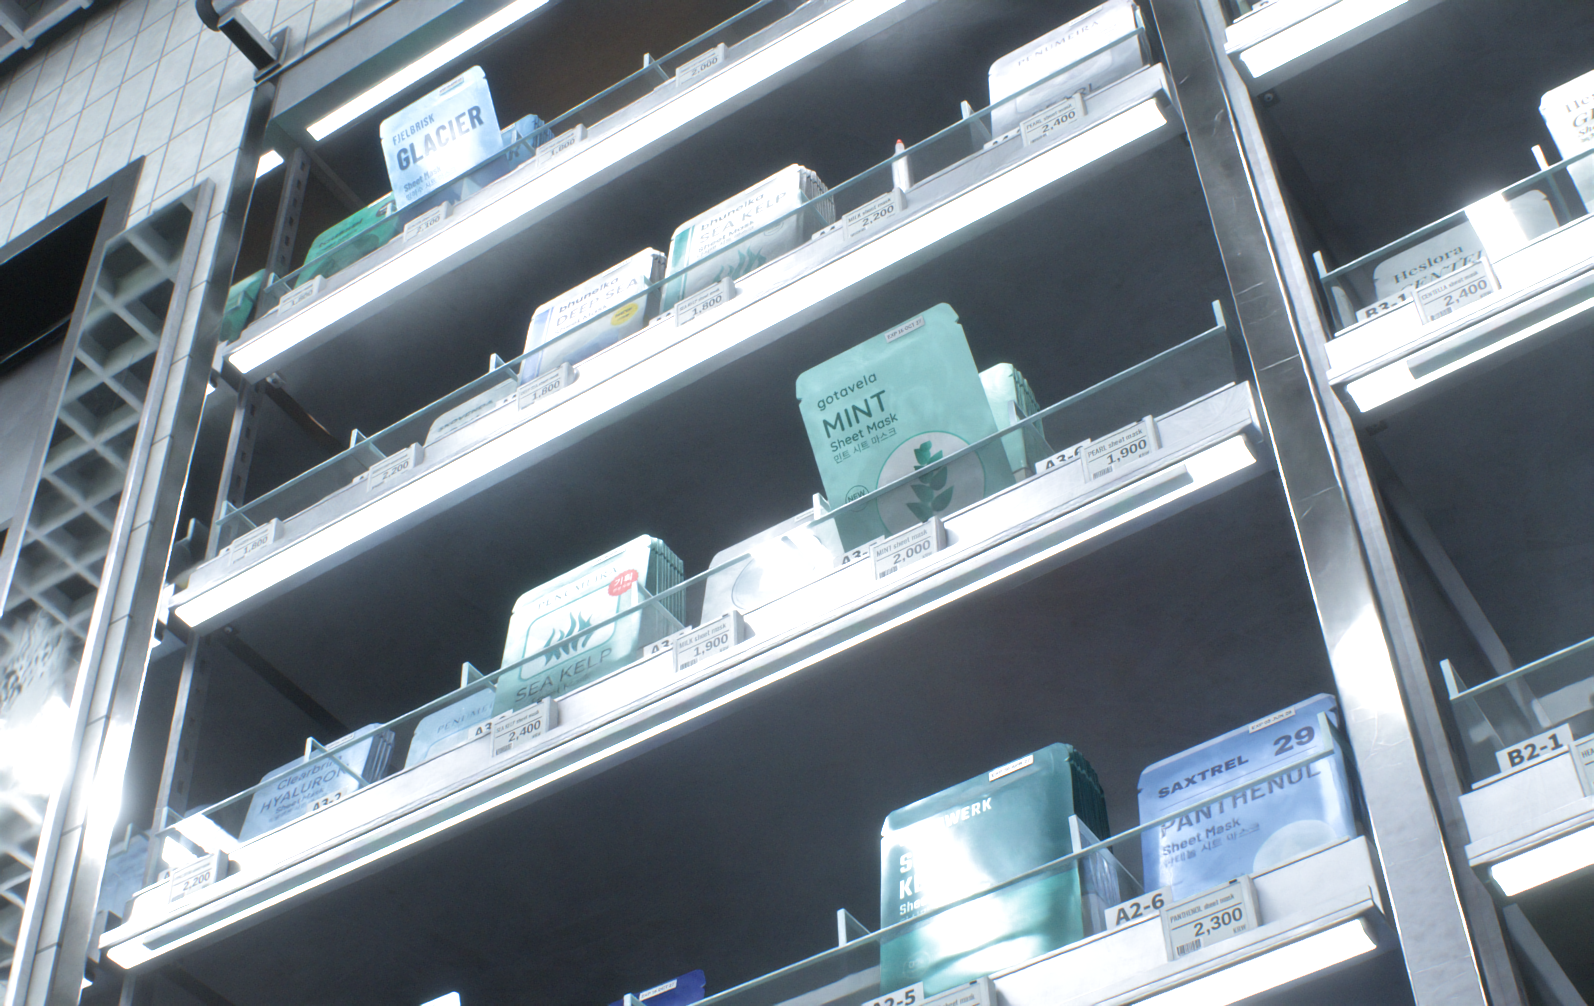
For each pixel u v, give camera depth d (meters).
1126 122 1.488
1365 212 1.589
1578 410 1.289
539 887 1.561
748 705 1.396
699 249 1.760
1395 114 1.532
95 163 2.466
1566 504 1.340
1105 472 1.296
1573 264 1.186
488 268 1.979
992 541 1.307
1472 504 1.338
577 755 1.404
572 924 1.592
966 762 1.483
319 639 1.853
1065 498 1.295
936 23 1.824
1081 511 1.283
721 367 1.632
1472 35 1.490
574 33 2.212
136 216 2.304
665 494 1.754
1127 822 1.533
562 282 1.992
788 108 1.876
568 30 2.210
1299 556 1.363
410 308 2.006
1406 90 1.519
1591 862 0.991
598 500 1.756
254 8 2.481
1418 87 1.517
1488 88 1.519
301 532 1.738
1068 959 1.116
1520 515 1.345
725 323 1.596
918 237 1.548
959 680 1.428
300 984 1.635
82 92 2.635
